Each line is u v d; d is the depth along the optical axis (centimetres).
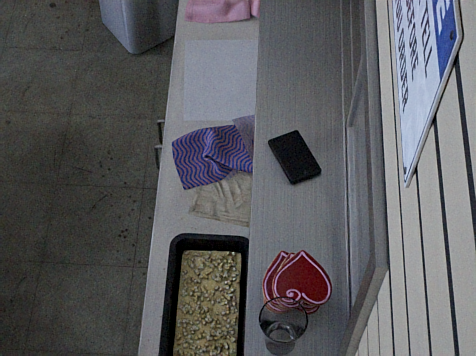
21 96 317.0
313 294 143.5
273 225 157.5
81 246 283.7
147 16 314.0
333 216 158.7
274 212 159.0
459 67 62.8
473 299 55.7
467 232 58.0
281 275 145.1
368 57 103.9
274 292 143.4
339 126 169.8
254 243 155.4
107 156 303.1
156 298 176.4
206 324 169.3
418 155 74.4
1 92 317.9
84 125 310.3
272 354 144.1
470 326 56.1
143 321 173.7
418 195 75.3
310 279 145.0
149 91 319.0
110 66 325.3
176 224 185.9
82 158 302.5
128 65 325.6
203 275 174.3
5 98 316.4
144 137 307.8
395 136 88.6
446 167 65.0
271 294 145.2
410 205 77.9
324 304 149.1
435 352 65.3
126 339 266.4
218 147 193.4
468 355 56.2
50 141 306.3
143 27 317.2
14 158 302.2
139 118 312.3
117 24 322.1
